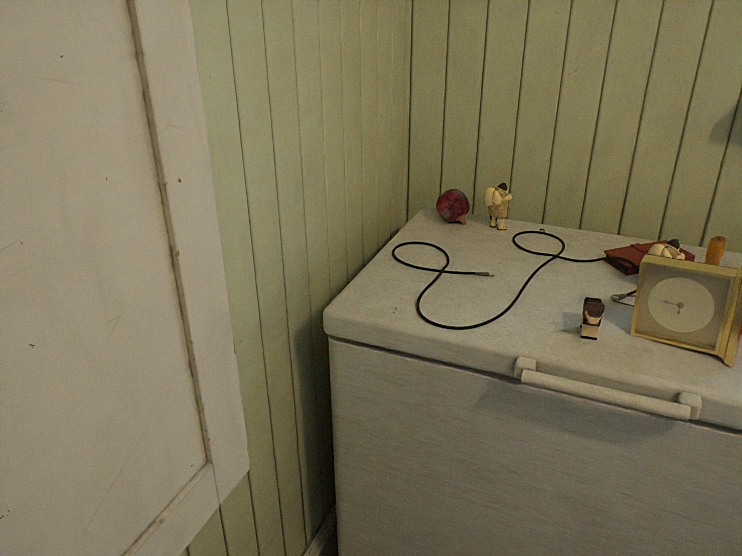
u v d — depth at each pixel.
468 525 1.185
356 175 1.347
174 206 0.589
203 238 0.639
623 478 1.001
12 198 0.440
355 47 1.230
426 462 1.155
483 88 1.447
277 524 1.291
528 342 0.992
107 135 0.509
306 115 1.096
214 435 0.726
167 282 0.611
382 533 1.293
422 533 1.245
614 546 1.069
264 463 1.187
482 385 1.029
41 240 0.468
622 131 1.371
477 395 1.042
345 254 1.368
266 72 0.958
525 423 1.029
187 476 0.704
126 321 0.568
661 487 0.981
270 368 1.141
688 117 1.310
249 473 1.141
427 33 1.442
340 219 1.310
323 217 1.232
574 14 1.309
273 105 0.992
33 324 0.475
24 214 0.451
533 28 1.351
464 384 1.043
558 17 1.323
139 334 0.587
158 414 0.635
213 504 0.752
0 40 0.411
